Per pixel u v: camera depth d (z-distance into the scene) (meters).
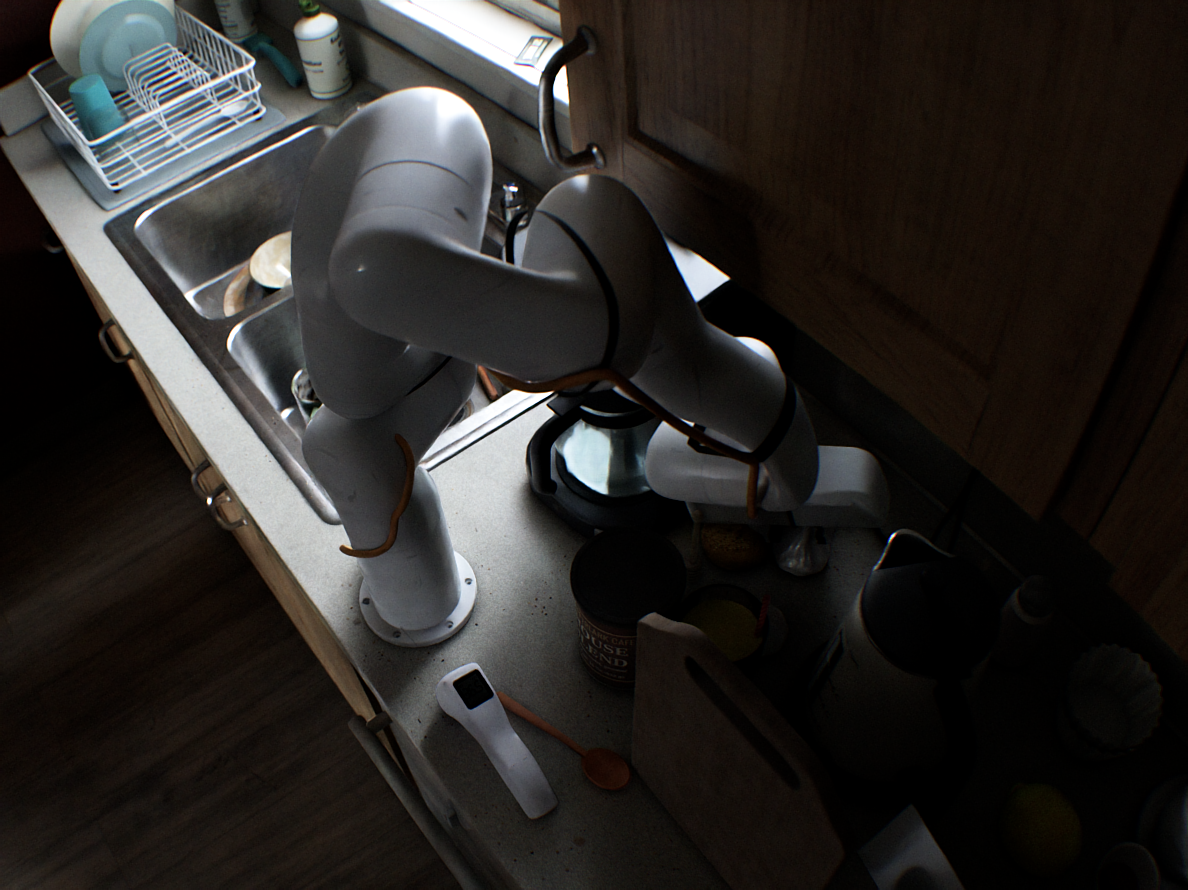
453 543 1.137
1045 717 0.881
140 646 2.236
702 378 0.701
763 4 0.479
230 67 1.757
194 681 2.159
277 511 1.208
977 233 0.444
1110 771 0.830
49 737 2.135
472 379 0.902
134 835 1.967
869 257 0.529
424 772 1.424
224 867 1.898
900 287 0.521
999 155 0.405
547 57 1.333
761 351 0.824
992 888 0.799
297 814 1.940
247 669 2.154
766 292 0.625
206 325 1.427
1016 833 0.776
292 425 1.534
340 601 1.118
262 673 2.142
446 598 1.047
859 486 0.875
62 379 2.564
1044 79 0.358
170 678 2.174
